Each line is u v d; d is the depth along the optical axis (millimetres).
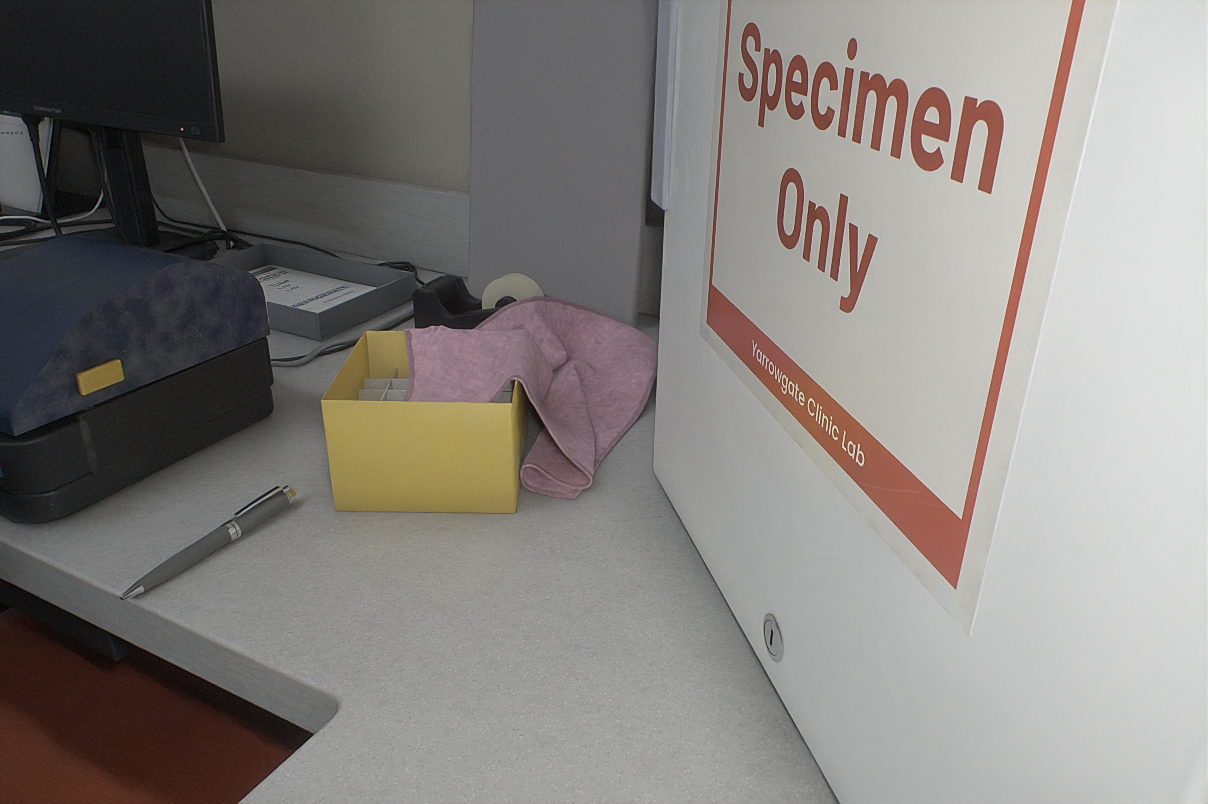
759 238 450
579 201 959
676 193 575
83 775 889
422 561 608
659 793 445
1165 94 215
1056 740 271
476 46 966
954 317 300
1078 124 240
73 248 699
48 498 625
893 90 324
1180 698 225
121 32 957
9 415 588
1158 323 222
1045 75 250
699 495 582
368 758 460
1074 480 255
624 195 934
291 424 777
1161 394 223
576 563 610
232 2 1170
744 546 511
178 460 709
